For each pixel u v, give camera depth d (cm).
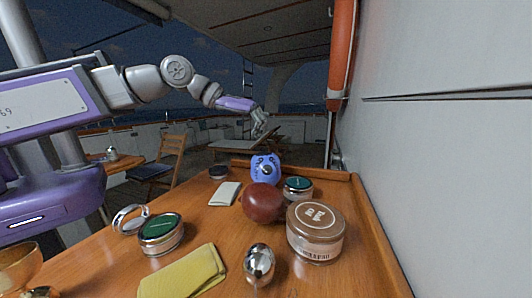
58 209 34.7
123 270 24.9
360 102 52.9
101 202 42.5
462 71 13.3
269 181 41.8
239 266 24.7
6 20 35.1
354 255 25.7
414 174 19.8
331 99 81.7
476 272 11.4
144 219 34.6
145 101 33.9
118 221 30.1
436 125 16.7
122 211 31.5
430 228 16.3
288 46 257.6
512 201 9.7
